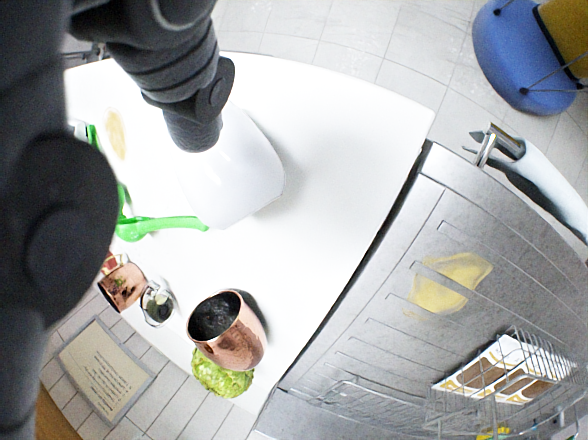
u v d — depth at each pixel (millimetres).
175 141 75
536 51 285
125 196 308
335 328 289
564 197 126
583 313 123
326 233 201
